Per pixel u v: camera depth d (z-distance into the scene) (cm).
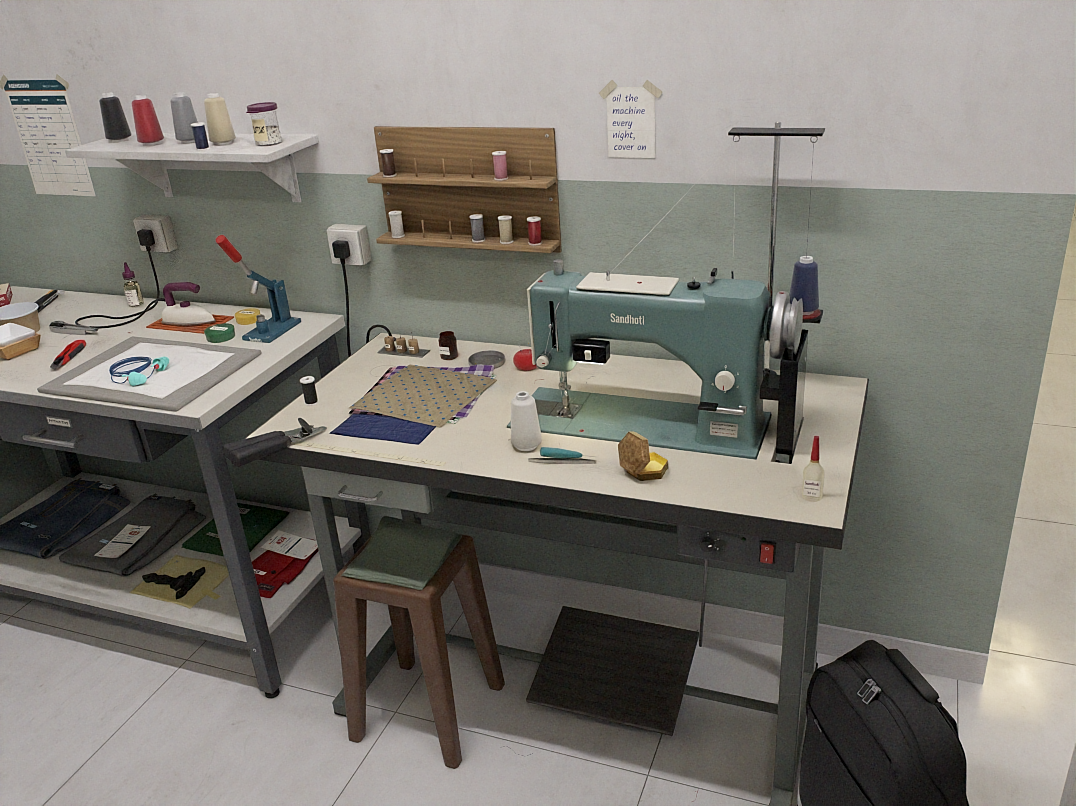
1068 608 241.8
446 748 206.8
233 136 215.8
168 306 238.6
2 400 211.9
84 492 282.1
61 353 223.1
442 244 213.0
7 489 298.7
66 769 216.1
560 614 231.9
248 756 216.0
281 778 209.7
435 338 230.7
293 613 260.5
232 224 240.2
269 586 239.1
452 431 187.8
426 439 185.6
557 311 176.1
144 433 207.2
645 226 201.0
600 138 196.0
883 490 208.6
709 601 239.4
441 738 206.2
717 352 168.0
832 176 183.0
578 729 216.6
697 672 230.3
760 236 193.2
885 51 170.1
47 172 254.7
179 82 226.9
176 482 292.7
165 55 224.9
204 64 222.2
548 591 256.4
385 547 205.8
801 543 154.0
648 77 187.1
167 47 223.7
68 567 254.0
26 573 252.8
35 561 257.6
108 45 229.5
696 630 243.7
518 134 201.0
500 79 198.1
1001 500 199.9
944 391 193.9
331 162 221.7
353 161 219.5
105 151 218.7
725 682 226.7
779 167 185.8
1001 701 215.8
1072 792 153.3
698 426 176.5
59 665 247.8
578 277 179.4
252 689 235.2
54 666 247.6
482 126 204.2
